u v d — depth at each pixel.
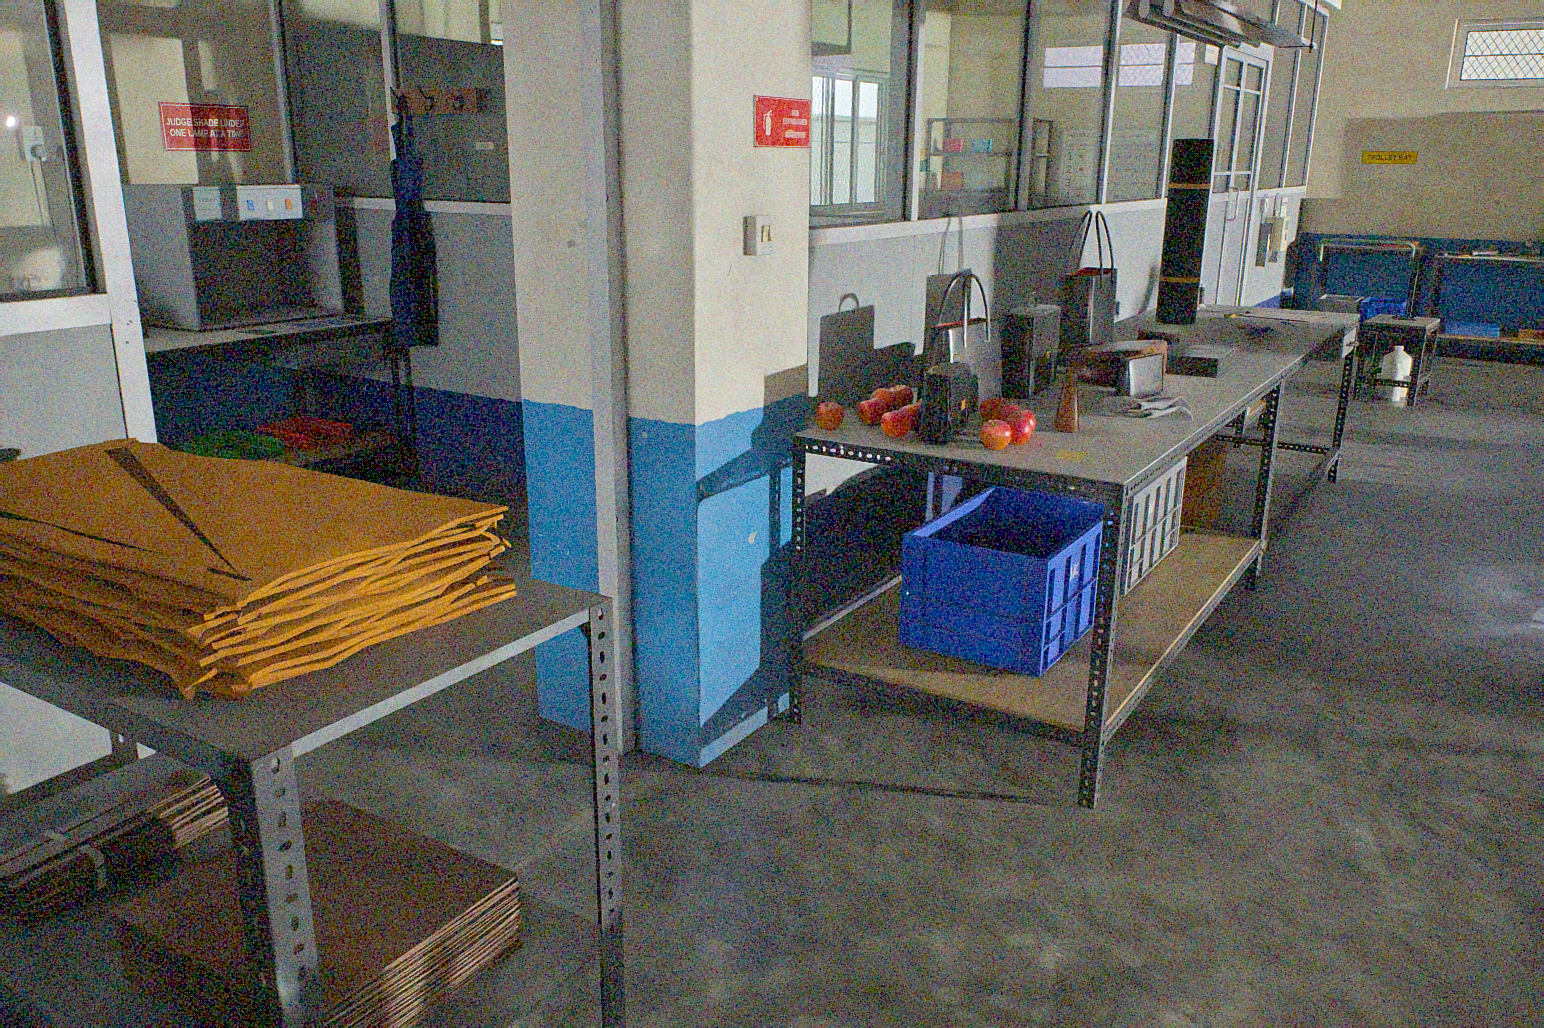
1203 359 3.921
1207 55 6.695
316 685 1.130
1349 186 9.725
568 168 2.799
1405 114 9.401
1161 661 3.241
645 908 2.472
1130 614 3.538
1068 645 3.278
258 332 4.905
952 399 2.946
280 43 5.449
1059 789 2.955
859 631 3.390
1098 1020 2.166
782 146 2.890
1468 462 6.205
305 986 1.074
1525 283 9.248
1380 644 3.861
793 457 3.079
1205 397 3.591
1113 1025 2.154
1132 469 2.753
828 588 3.913
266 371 5.708
